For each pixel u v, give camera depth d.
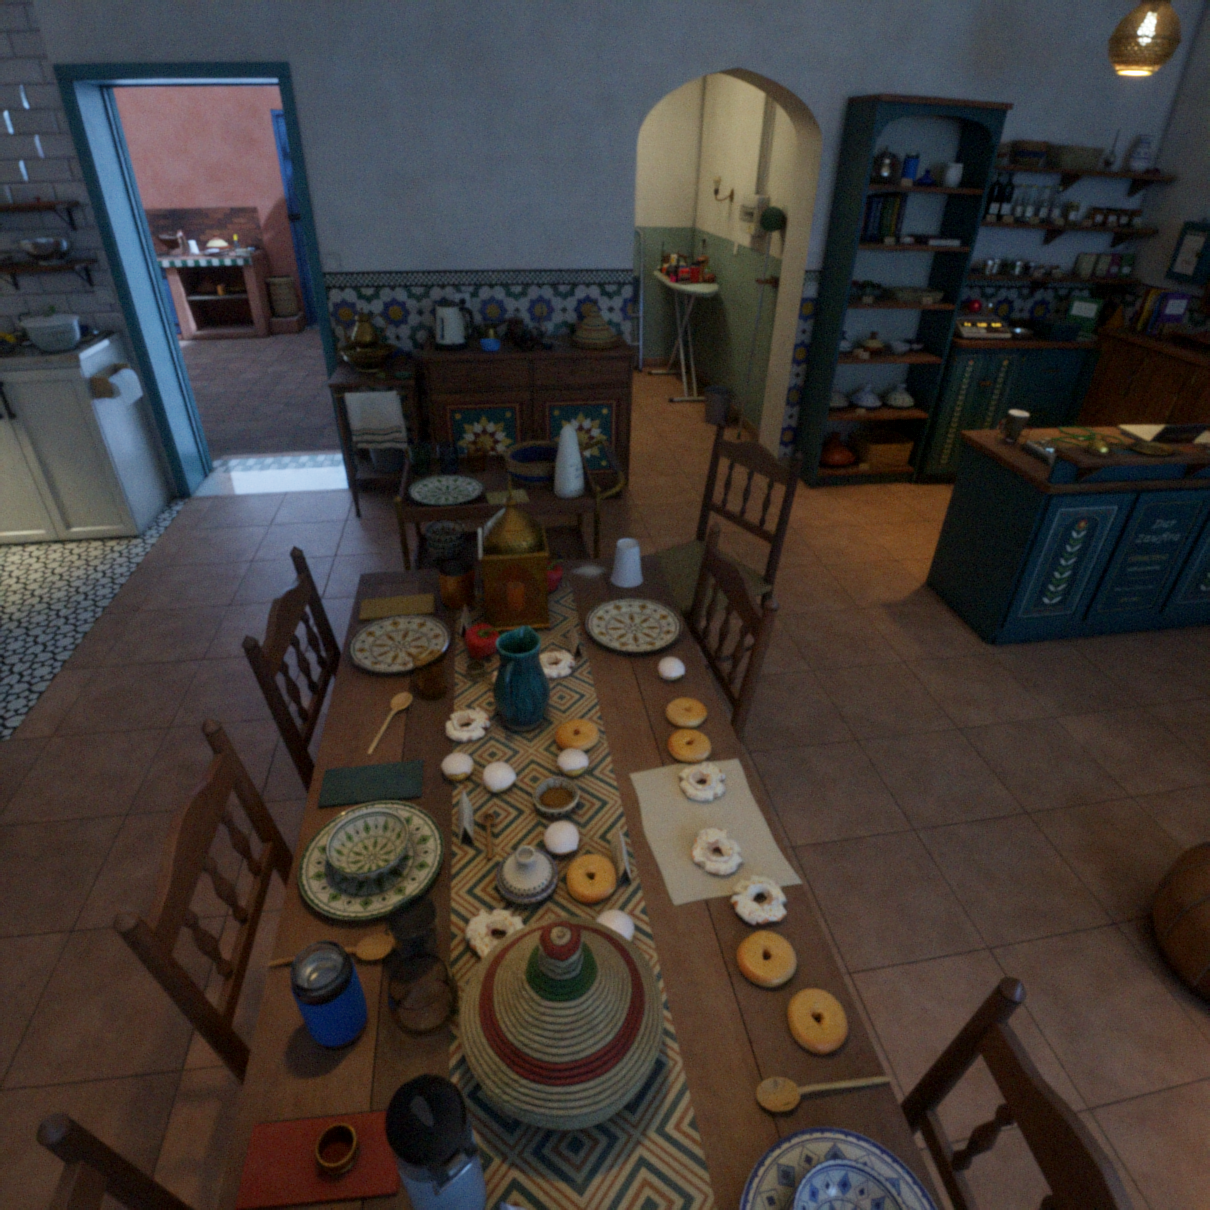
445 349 3.665
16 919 1.874
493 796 1.339
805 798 2.317
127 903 1.932
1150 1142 1.484
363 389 3.996
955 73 3.609
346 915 1.101
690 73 3.437
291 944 1.080
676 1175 0.839
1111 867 2.097
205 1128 1.483
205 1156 1.439
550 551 2.468
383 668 1.625
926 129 3.724
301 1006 0.888
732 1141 0.872
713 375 5.973
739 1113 0.899
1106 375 4.046
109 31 2.980
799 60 3.476
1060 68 3.665
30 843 2.084
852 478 4.458
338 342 3.841
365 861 1.188
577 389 3.795
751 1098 0.915
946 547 3.297
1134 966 1.831
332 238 3.572
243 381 6.146
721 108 5.280
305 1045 0.956
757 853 1.243
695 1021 0.998
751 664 1.679
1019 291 4.301
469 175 3.524
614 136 3.534
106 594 3.249
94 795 2.250
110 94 3.375
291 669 2.820
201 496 4.158
